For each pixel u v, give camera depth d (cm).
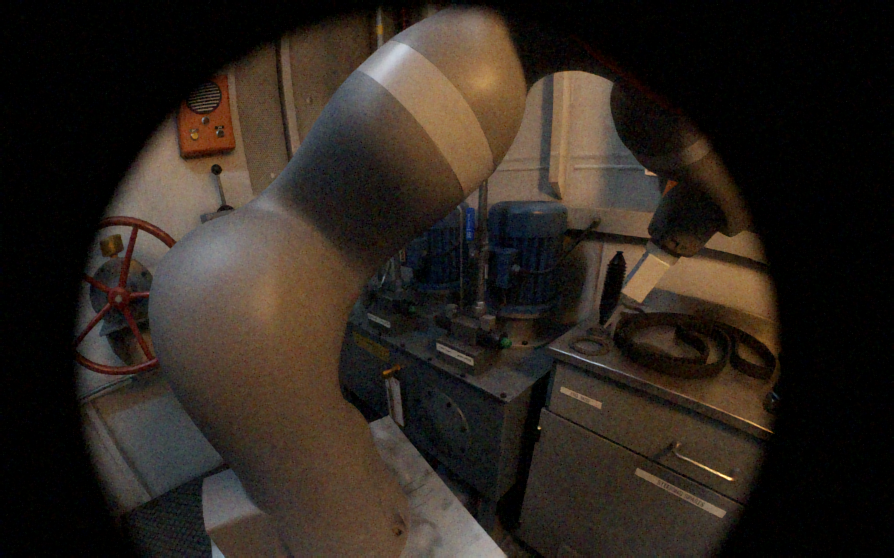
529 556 106.8
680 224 44.5
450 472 118.7
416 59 17.6
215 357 19.6
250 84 102.3
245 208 26.4
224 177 107.0
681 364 53.9
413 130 19.1
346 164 21.6
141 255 96.8
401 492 48.2
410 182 21.4
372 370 125.3
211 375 19.9
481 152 21.4
